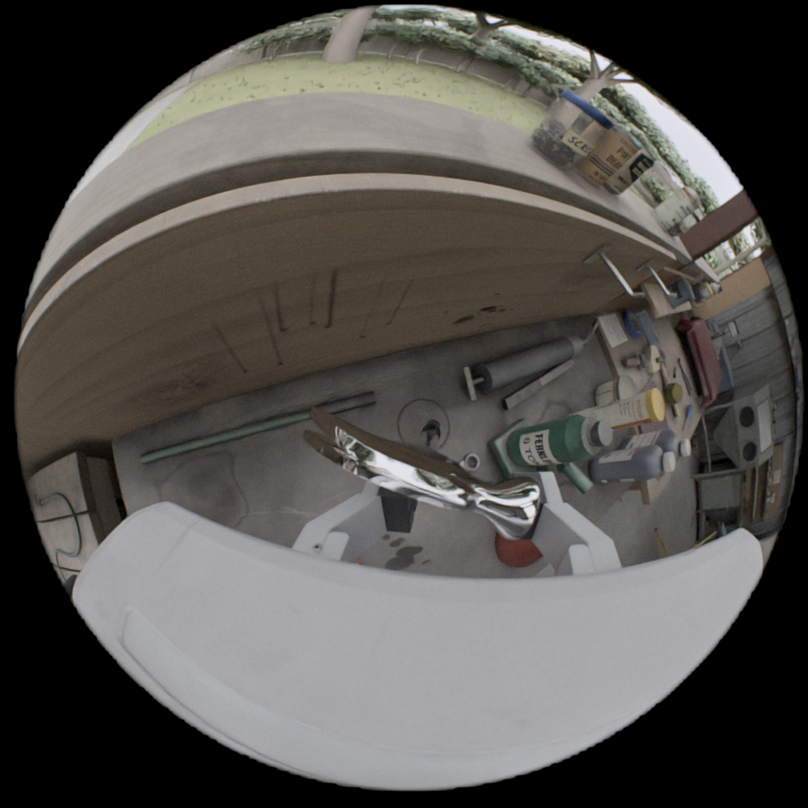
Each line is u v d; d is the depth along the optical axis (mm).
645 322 922
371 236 190
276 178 138
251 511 373
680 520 2142
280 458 408
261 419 412
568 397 624
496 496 63
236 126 117
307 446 426
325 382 459
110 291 103
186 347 218
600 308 738
